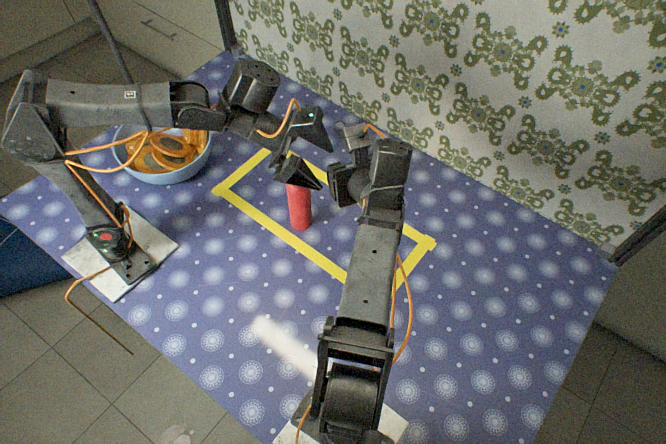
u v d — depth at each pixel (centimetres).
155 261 103.7
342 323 51.5
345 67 121.4
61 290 176.6
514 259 107.2
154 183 112.0
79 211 86.3
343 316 50.4
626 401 158.8
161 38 214.0
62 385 157.8
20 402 154.9
